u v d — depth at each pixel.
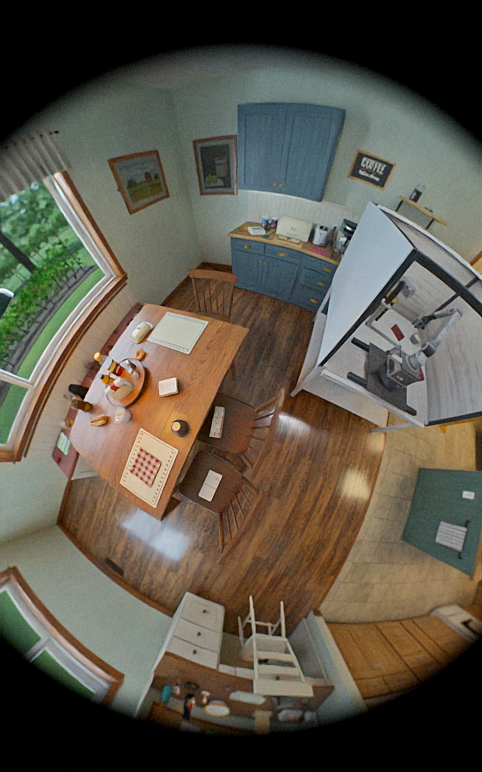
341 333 0.702
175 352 1.022
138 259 1.335
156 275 1.720
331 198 0.935
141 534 1.208
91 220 0.657
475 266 0.919
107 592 0.731
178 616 0.647
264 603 0.942
